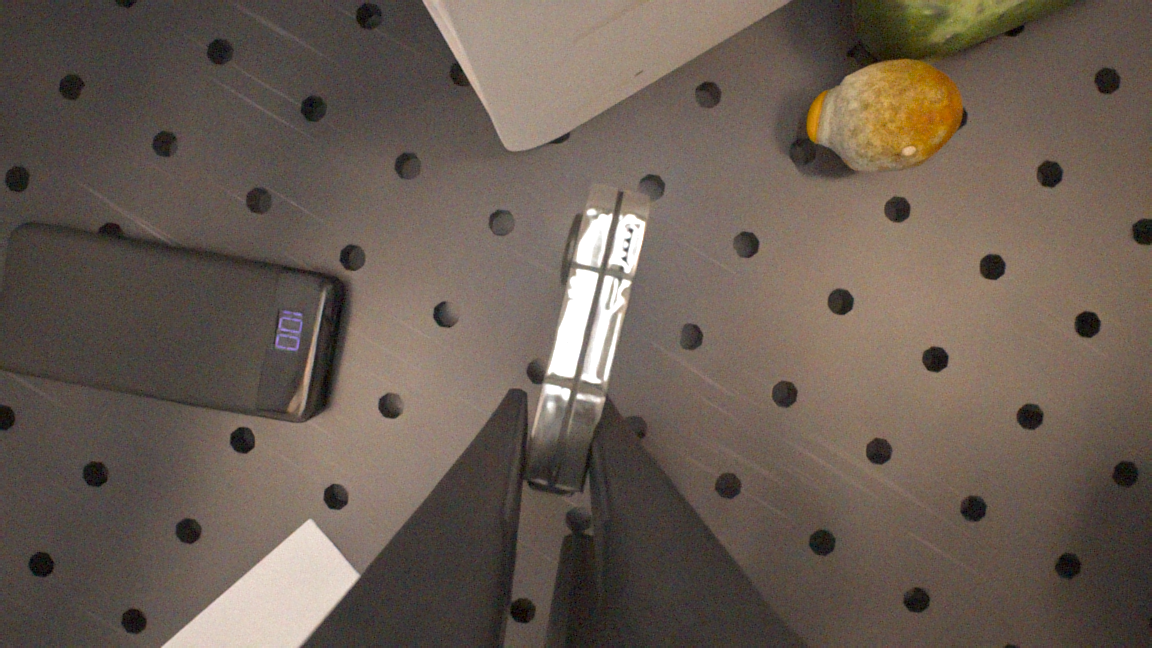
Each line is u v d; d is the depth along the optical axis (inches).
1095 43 10.75
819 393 10.85
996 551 10.85
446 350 10.91
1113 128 10.76
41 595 11.02
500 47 6.26
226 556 10.98
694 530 3.51
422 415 10.92
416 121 10.87
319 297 10.32
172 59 10.90
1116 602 10.84
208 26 10.89
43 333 10.37
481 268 10.89
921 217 10.80
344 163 10.89
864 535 10.87
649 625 2.76
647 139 10.84
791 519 10.88
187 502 10.98
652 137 10.83
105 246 10.35
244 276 10.33
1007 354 10.81
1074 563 10.97
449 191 10.88
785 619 10.89
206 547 10.98
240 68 10.89
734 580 3.07
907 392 10.84
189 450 10.97
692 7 8.30
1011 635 10.86
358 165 10.89
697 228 10.84
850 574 10.88
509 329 10.89
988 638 10.86
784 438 10.86
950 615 10.87
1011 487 10.83
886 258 10.82
